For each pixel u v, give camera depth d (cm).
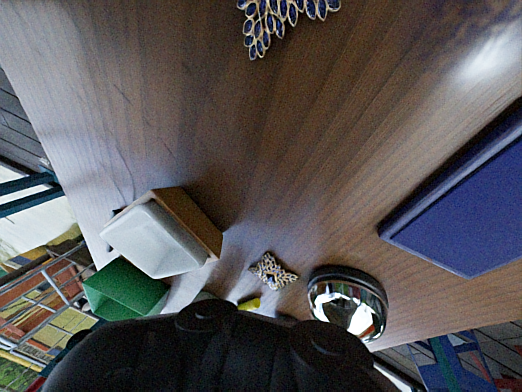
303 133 13.4
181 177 19.6
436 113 10.8
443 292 17.5
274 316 30.7
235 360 5.1
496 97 9.9
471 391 92.8
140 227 23.1
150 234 22.9
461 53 9.4
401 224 13.9
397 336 23.2
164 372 5.2
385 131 11.9
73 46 15.3
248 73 12.5
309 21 10.3
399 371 191.0
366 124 12.0
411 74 10.2
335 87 11.4
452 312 18.5
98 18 13.6
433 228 13.1
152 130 17.4
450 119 10.8
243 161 16.2
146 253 23.6
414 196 13.6
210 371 5.1
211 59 12.7
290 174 15.5
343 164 13.8
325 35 10.4
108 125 18.7
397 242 14.5
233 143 15.6
